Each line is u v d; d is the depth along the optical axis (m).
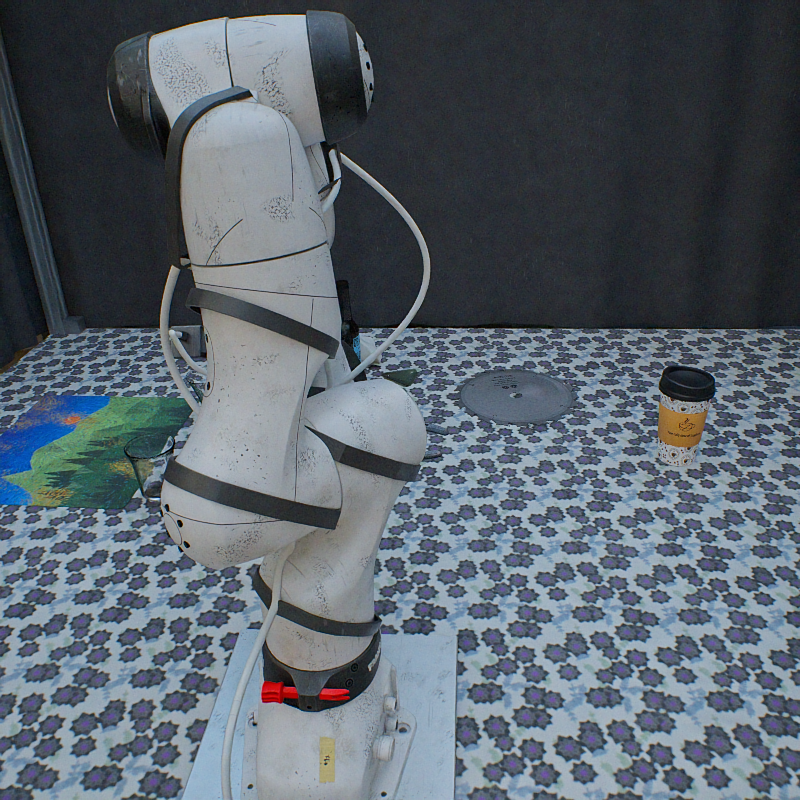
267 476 0.594
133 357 1.754
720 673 0.891
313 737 0.714
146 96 0.586
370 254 1.786
